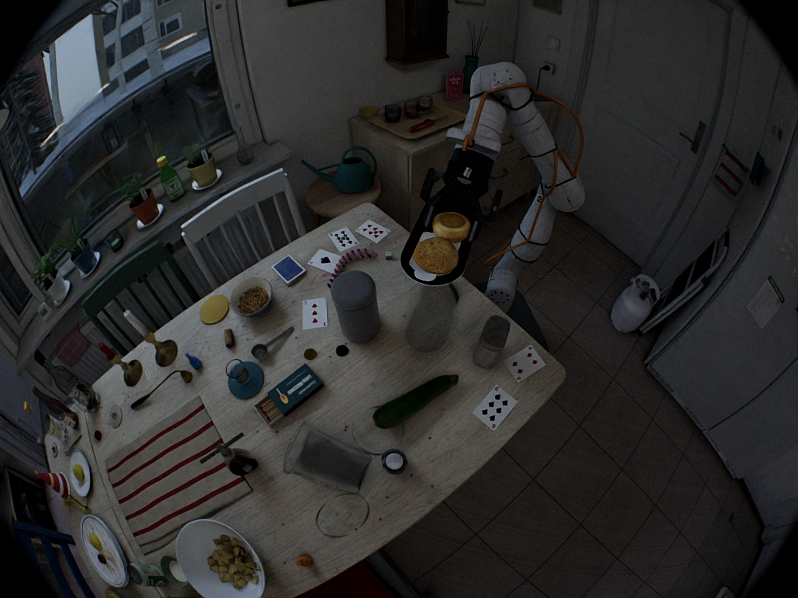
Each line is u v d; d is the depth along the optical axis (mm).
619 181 1704
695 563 694
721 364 962
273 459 634
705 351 1039
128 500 515
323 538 540
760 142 589
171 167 938
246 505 569
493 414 688
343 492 599
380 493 599
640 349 1557
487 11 1280
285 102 1111
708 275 1051
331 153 1438
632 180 1618
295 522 557
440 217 602
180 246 1123
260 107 1057
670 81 981
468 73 1441
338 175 1239
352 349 786
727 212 1059
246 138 1151
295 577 482
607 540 1004
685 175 1264
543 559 1009
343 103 1284
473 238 580
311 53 1015
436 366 759
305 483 607
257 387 723
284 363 765
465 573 1011
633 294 1494
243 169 1103
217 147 1101
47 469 941
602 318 1681
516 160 1697
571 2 1054
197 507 547
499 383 730
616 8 899
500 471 1265
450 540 1104
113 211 912
